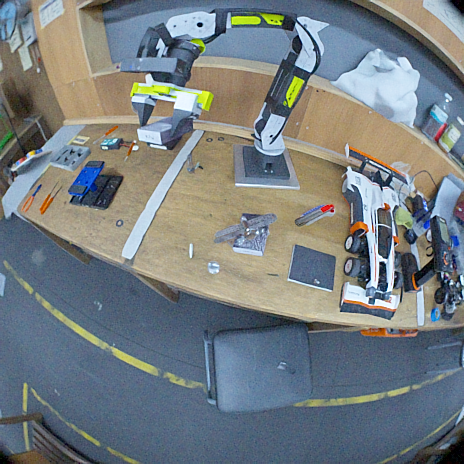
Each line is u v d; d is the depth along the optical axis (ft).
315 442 2.023
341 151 2.125
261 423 2.414
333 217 1.766
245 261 1.512
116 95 2.161
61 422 1.700
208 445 2.112
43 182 1.894
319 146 2.192
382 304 1.285
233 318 3.531
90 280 3.684
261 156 1.793
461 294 1.073
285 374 1.849
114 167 1.996
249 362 1.935
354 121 1.716
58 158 2.087
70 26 1.012
